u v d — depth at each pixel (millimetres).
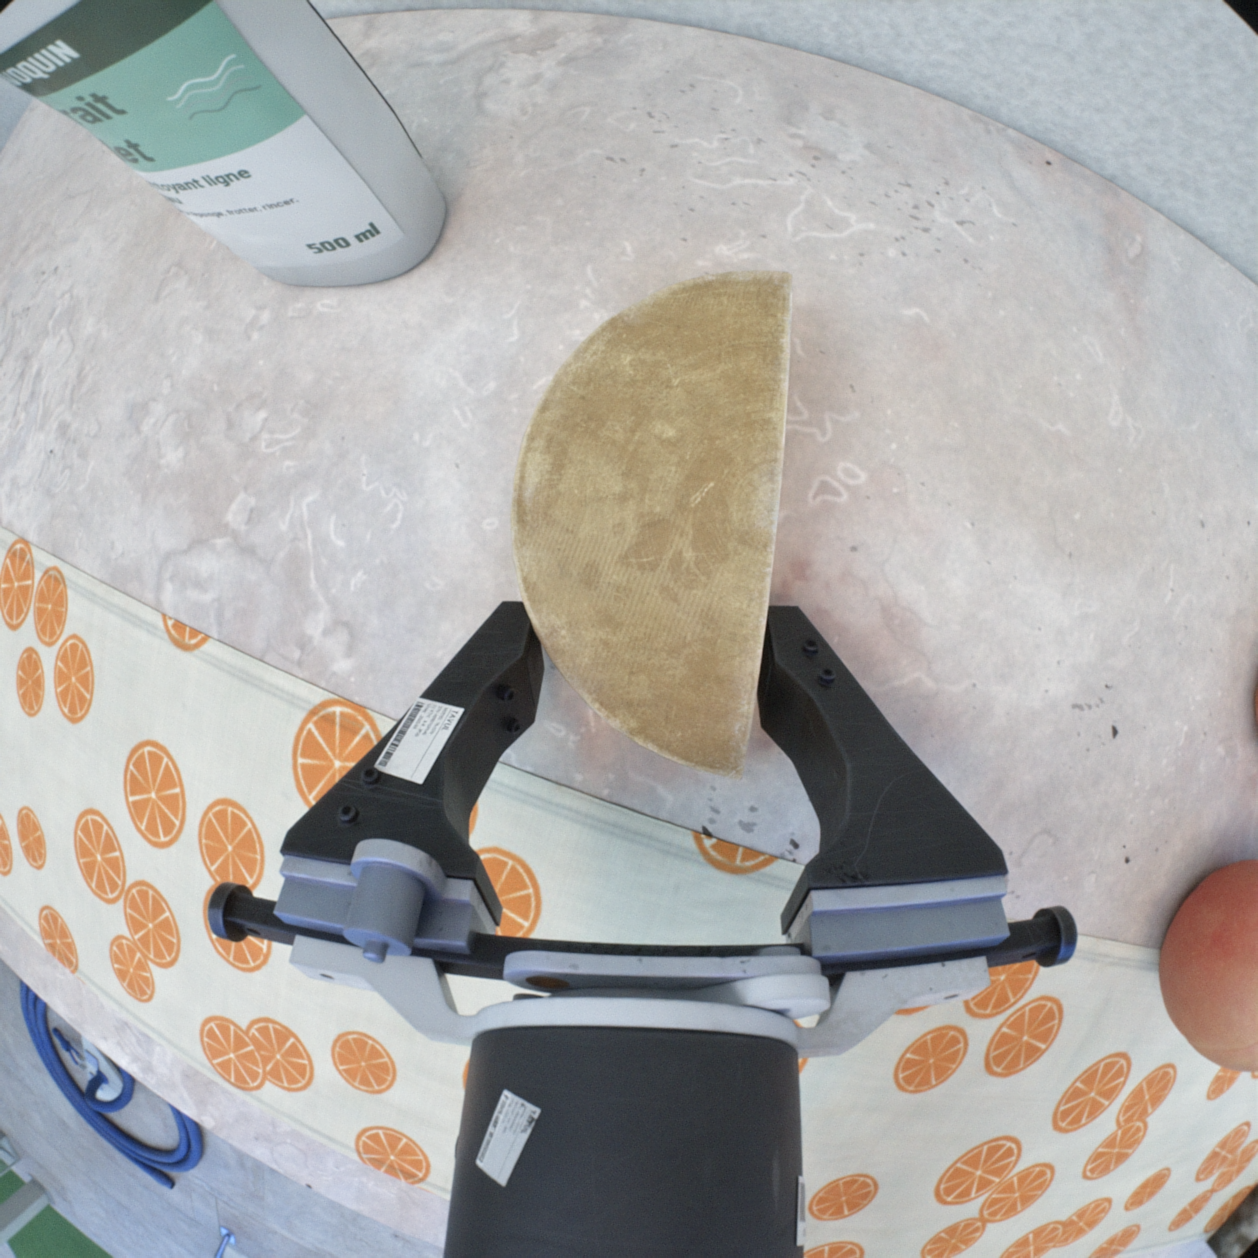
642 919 186
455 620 188
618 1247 52
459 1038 93
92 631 204
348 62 105
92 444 202
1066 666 171
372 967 100
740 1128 66
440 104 183
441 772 124
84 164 202
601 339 155
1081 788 171
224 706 197
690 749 154
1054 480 169
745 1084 71
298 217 138
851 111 169
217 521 196
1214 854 165
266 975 202
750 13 160
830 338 174
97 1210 1404
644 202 178
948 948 97
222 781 199
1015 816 174
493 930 121
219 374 194
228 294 193
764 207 174
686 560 152
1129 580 167
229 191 121
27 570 208
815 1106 183
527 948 105
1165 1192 166
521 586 158
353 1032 199
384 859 96
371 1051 198
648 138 176
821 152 171
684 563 152
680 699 153
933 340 171
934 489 173
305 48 90
